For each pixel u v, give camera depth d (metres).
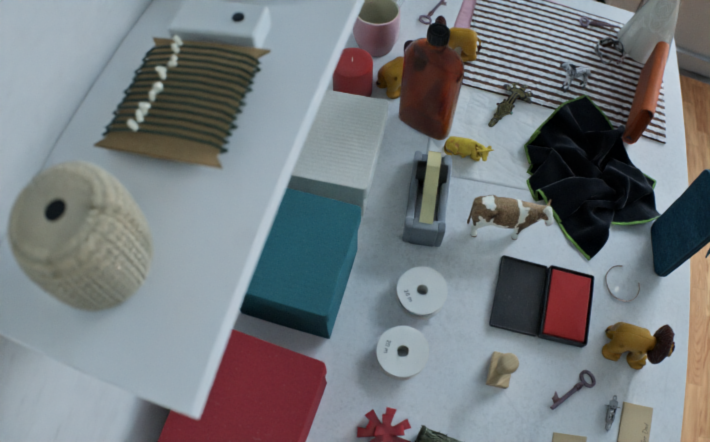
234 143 0.363
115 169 0.354
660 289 0.761
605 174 0.826
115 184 0.276
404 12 1.027
